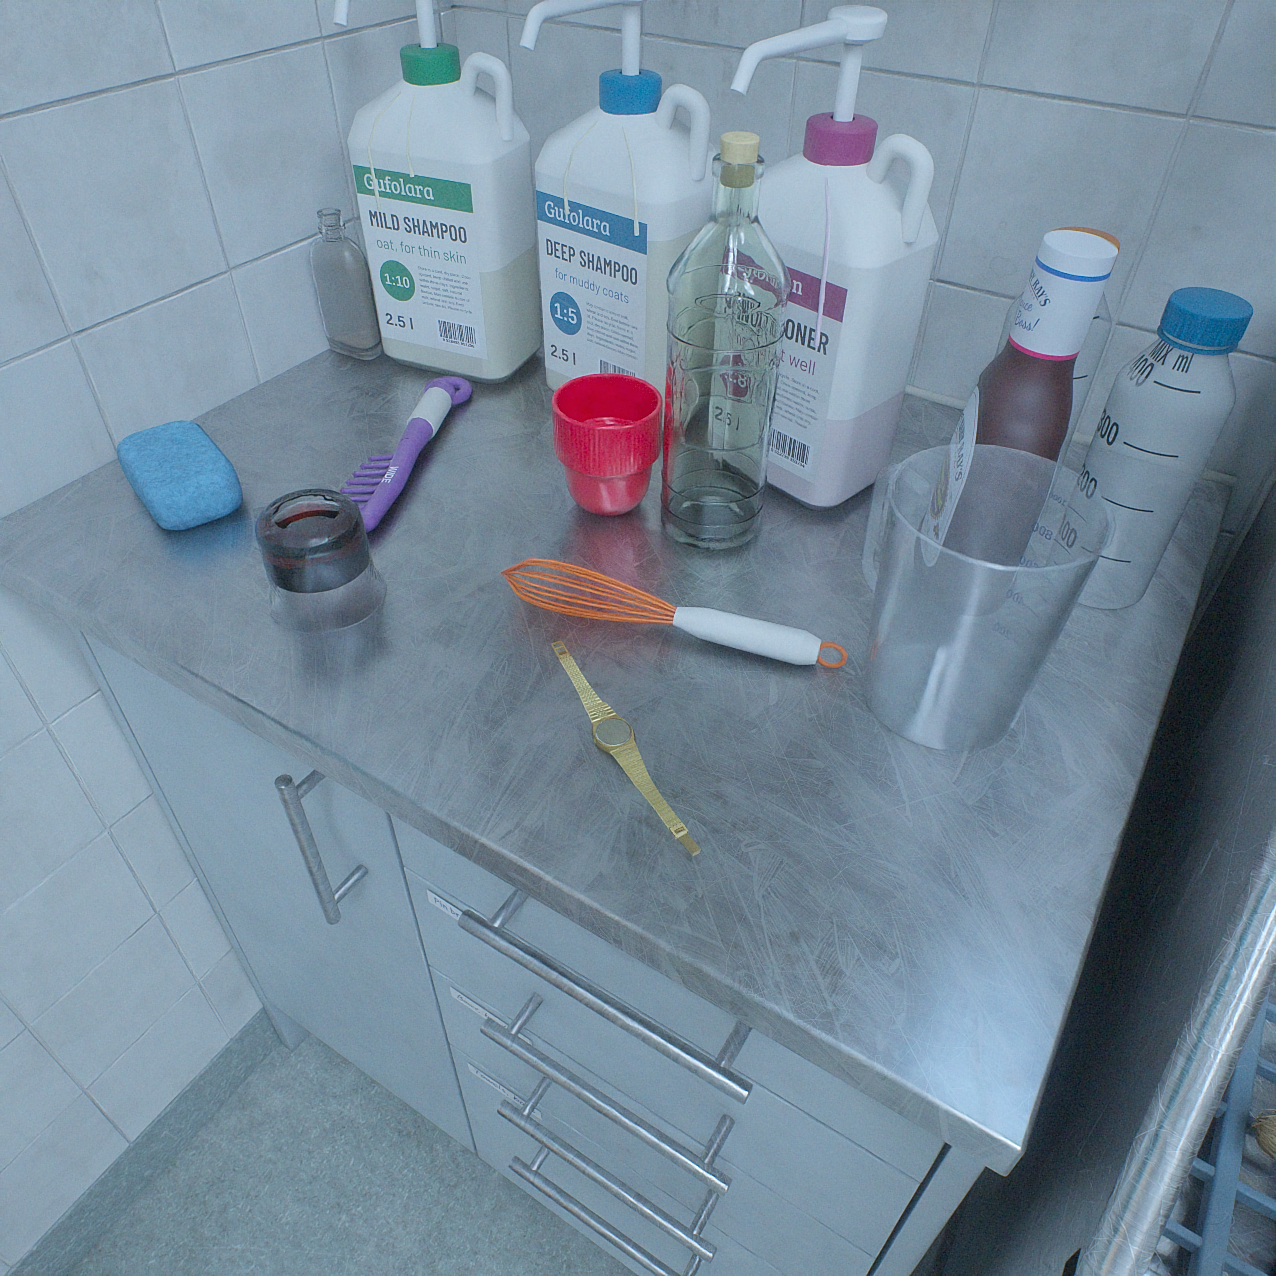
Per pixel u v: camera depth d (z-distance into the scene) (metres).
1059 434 0.570
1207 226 0.706
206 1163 1.232
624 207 0.712
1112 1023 0.491
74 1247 1.132
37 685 0.822
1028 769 0.564
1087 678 0.620
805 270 0.643
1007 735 0.583
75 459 0.776
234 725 0.738
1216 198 0.694
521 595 0.651
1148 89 0.679
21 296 0.696
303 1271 1.146
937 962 0.473
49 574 0.685
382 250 0.840
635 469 0.698
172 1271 1.145
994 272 0.804
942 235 0.812
